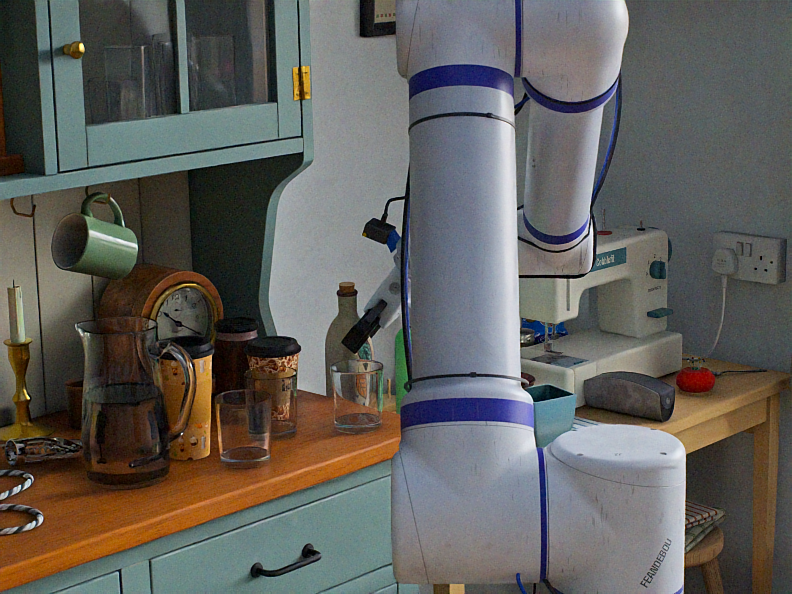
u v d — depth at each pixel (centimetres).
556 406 285.3
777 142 327.9
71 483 232.2
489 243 206.0
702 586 358.3
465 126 208.5
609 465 195.5
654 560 198.3
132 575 220.8
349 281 313.2
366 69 309.0
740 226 336.9
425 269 206.9
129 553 220.0
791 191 327.6
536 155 240.3
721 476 350.2
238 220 271.6
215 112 245.2
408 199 218.0
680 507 200.2
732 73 332.1
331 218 307.8
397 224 320.3
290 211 300.3
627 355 319.2
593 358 314.5
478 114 208.9
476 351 202.7
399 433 251.3
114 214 245.5
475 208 206.4
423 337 205.5
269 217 267.4
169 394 238.7
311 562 239.4
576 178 242.8
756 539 336.9
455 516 197.2
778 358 336.0
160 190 274.2
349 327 288.9
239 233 272.0
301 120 257.8
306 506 242.1
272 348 254.4
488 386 201.1
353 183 310.6
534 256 264.3
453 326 203.5
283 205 298.9
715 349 345.9
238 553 233.8
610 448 200.0
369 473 250.5
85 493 228.1
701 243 343.8
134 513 220.1
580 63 214.1
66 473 236.4
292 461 239.6
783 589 344.4
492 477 198.6
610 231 327.0
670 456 197.7
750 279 333.4
